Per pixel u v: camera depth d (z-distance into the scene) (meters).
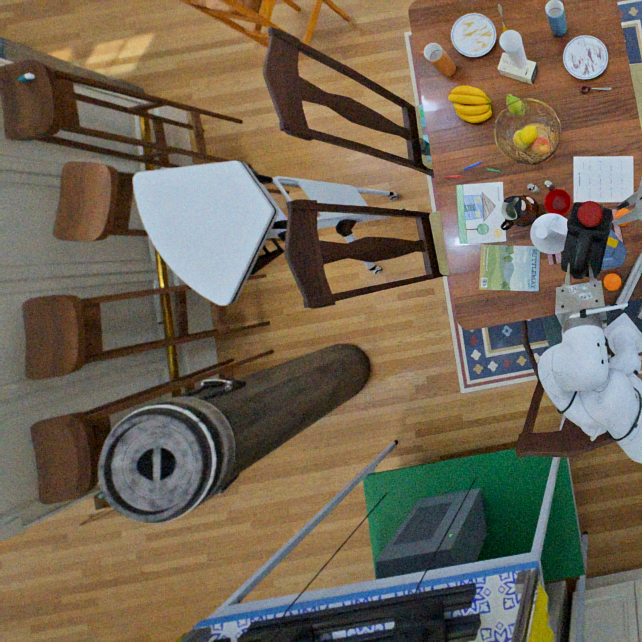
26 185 1.278
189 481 1.021
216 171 1.059
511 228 1.033
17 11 1.855
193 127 1.607
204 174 1.058
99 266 1.419
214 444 1.031
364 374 1.700
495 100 1.052
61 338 1.141
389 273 1.786
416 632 0.831
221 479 1.050
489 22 1.047
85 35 1.848
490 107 1.039
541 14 1.066
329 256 0.893
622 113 1.051
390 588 0.915
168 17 1.854
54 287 1.295
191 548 1.716
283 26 1.852
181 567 1.712
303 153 1.817
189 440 1.010
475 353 1.761
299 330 1.771
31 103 1.181
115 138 1.332
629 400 0.387
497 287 1.019
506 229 0.935
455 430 1.746
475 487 1.511
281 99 0.836
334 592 0.938
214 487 1.042
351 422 1.748
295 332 1.770
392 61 1.843
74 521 1.722
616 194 1.037
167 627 1.697
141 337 1.505
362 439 1.744
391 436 1.745
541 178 1.040
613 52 1.060
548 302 1.022
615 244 1.019
